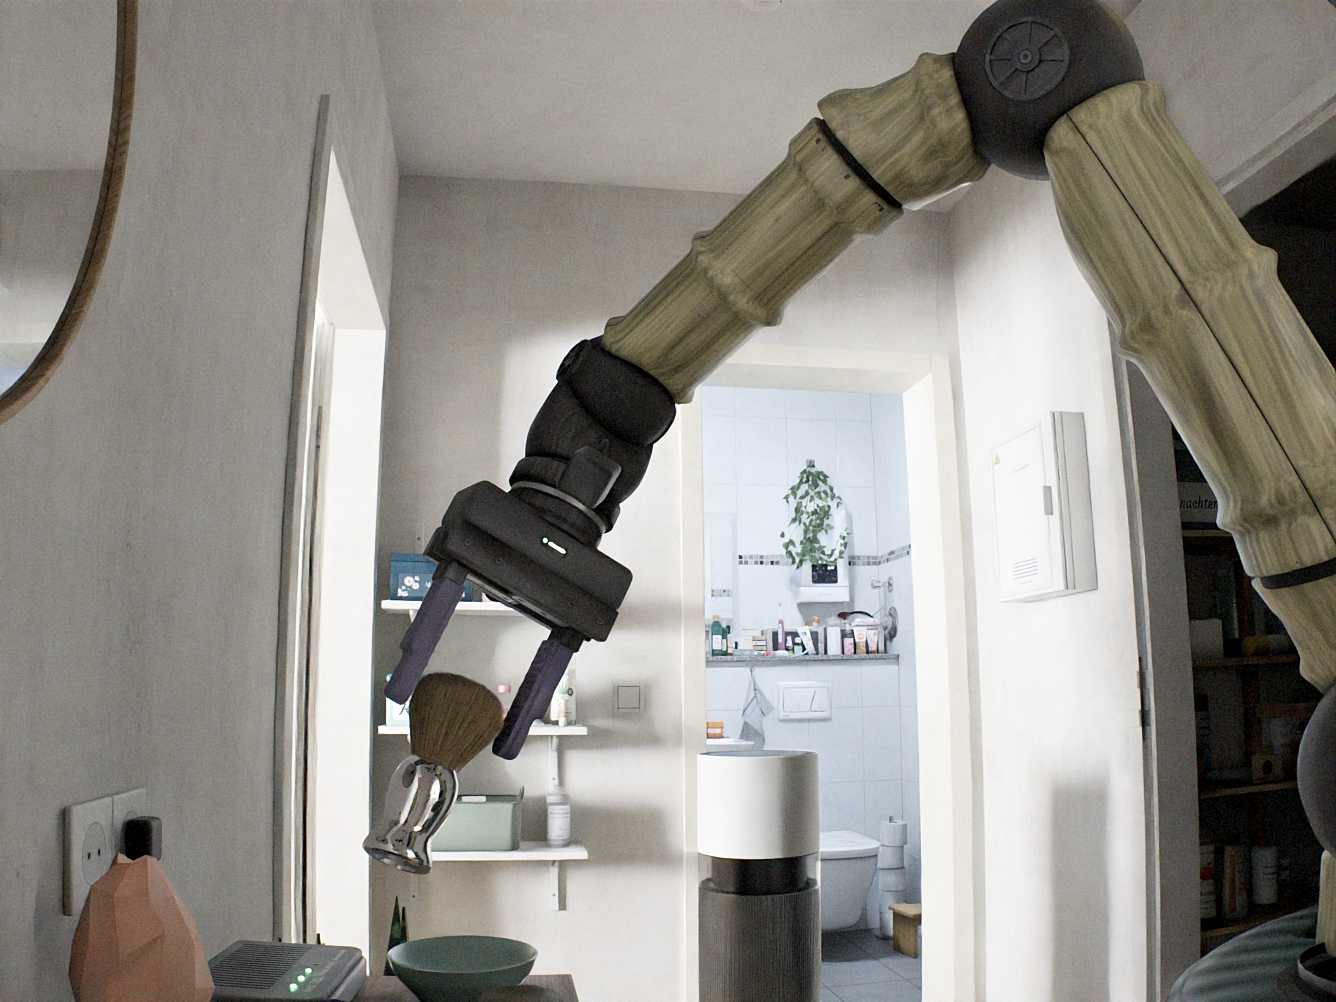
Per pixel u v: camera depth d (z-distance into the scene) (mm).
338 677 2406
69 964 615
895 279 3039
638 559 2750
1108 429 2208
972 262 2943
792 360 2916
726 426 4920
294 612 1504
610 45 2280
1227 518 450
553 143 2713
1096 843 2196
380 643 2601
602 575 605
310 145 1574
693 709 2678
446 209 2860
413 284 2802
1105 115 450
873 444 5012
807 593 4718
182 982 608
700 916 1910
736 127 2641
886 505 4820
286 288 1461
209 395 1088
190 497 1027
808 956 1842
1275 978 456
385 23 2167
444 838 2355
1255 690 2685
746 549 4817
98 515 775
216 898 1093
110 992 580
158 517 925
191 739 1025
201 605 1070
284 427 1485
